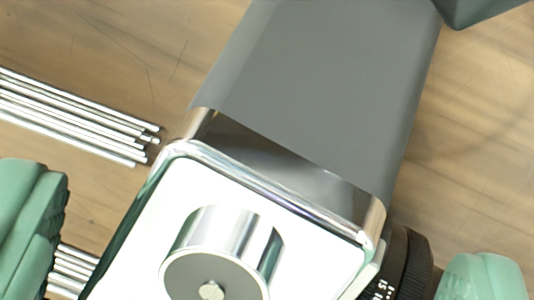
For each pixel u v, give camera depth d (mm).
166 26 217
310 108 157
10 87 218
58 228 164
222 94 149
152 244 149
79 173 244
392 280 192
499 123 219
